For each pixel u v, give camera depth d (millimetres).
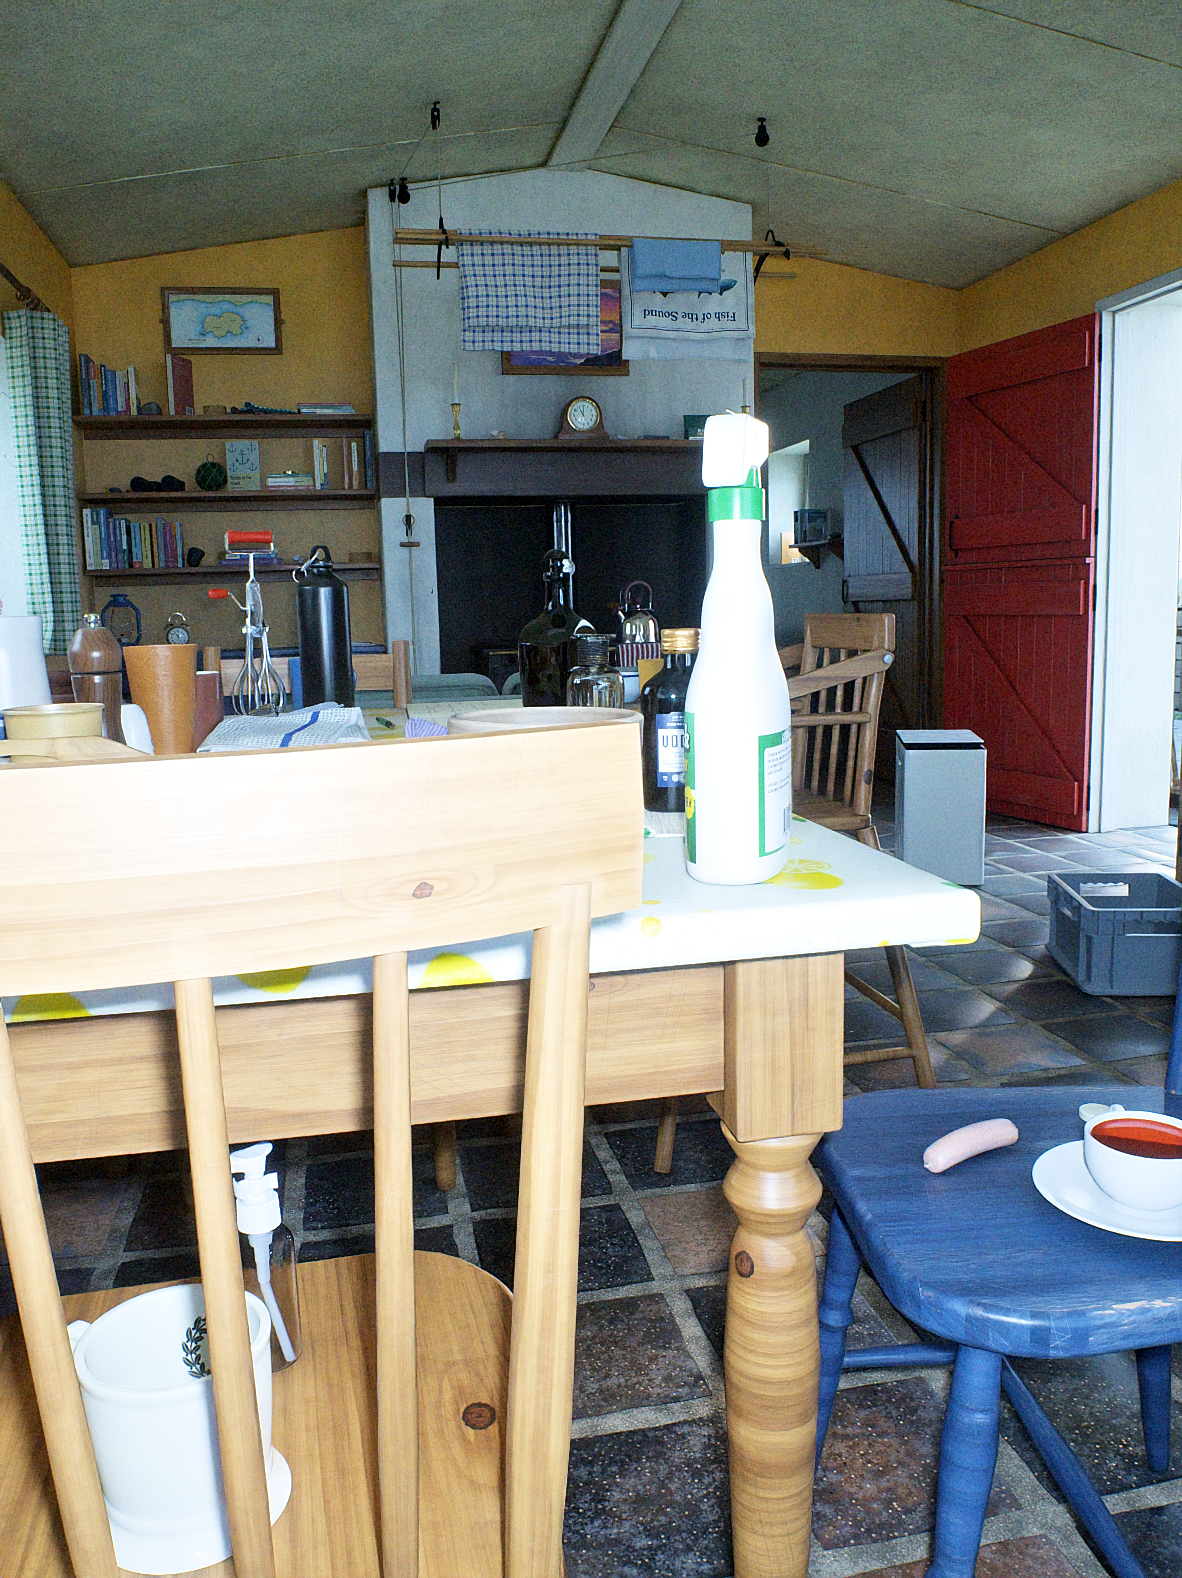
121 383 4537
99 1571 458
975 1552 813
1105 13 3007
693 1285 1622
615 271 4001
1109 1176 881
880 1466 1258
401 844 404
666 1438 1314
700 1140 2064
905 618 5797
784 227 4844
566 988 450
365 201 4485
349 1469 651
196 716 1429
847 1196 957
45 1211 1861
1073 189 4095
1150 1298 788
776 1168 726
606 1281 1634
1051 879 3031
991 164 3995
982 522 4984
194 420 4547
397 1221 447
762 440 706
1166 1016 2591
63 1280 1661
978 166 4025
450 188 4400
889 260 5059
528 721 743
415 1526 498
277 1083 667
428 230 3668
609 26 3379
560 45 3447
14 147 3405
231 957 388
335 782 393
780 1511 757
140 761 374
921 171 4130
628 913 627
